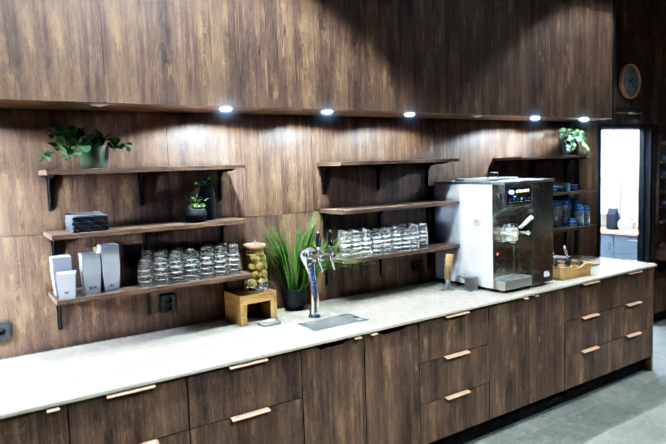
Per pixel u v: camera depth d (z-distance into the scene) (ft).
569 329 13.820
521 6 14.027
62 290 9.010
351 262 11.978
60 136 9.013
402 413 11.009
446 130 14.524
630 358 15.419
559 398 14.094
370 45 11.600
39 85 8.374
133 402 8.167
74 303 9.053
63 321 9.848
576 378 14.100
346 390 10.238
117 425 8.063
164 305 10.734
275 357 9.399
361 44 11.476
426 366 11.284
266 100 10.398
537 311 13.101
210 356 9.157
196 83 9.664
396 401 10.907
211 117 11.089
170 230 10.778
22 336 9.515
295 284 11.964
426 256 14.404
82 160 9.355
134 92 9.118
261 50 10.285
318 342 9.762
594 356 14.473
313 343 9.709
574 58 15.306
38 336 9.647
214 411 8.861
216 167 10.218
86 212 9.583
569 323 13.805
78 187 9.852
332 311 11.754
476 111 13.385
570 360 13.918
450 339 11.607
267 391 9.354
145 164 10.452
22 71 8.245
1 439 7.277
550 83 14.815
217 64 9.847
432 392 11.417
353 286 13.206
